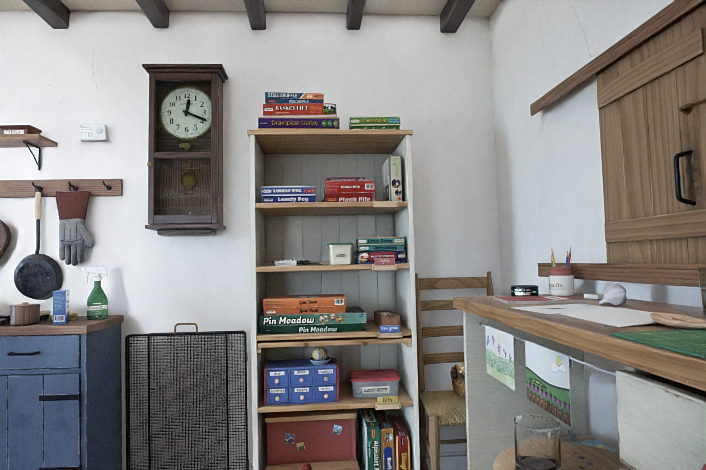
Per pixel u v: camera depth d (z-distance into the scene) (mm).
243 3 2132
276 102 1843
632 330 758
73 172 2095
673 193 1095
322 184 2151
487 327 1391
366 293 2137
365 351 2122
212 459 2070
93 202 2094
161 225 1977
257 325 1800
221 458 2073
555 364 994
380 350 2127
